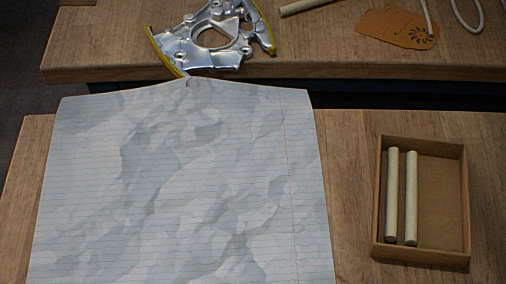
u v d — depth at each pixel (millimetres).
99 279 489
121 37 641
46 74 631
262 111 575
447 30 630
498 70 606
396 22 636
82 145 563
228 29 627
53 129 576
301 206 518
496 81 621
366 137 555
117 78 637
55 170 549
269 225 510
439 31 629
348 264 489
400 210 510
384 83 661
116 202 528
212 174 539
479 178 527
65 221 520
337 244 499
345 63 611
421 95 765
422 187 521
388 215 495
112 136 567
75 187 538
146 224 515
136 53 626
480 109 783
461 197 510
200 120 572
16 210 530
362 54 613
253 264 491
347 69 619
